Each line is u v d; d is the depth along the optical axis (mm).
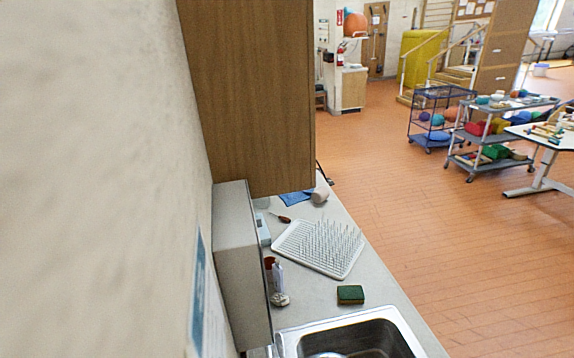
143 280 201
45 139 119
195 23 681
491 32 3632
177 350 252
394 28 7683
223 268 610
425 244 2523
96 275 141
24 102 110
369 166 3848
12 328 90
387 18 7512
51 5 140
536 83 6730
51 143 123
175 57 520
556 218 2678
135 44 275
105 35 203
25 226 101
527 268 2216
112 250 162
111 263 159
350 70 5435
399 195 3207
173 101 431
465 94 3662
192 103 676
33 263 102
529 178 3291
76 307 122
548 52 8541
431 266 2307
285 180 931
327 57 5324
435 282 2171
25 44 117
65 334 113
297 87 797
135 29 283
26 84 113
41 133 117
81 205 138
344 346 1056
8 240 93
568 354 1680
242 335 729
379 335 1058
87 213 142
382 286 1137
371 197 3219
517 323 1854
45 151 118
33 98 116
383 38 7681
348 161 4023
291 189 951
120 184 188
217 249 589
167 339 230
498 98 3144
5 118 100
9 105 103
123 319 162
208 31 694
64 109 137
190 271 359
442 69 8376
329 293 1130
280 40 732
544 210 2789
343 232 1435
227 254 594
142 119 260
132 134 227
